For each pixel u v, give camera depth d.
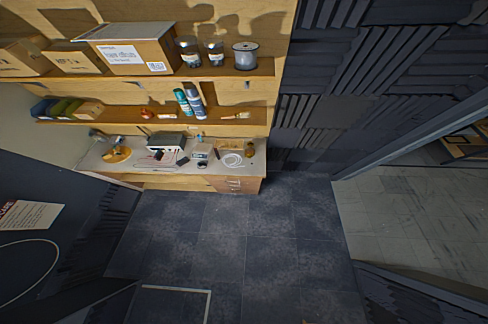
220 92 0.823
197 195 1.819
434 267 1.359
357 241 1.494
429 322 0.767
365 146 1.216
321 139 1.155
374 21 0.496
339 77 0.677
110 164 1.132
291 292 1.296
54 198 1.026
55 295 1.035
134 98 0.898
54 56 0.539
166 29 0.482
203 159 1.118
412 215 1.610
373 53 0.594
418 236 1.499
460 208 1.632
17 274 0.881
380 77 0.680
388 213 1.630
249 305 1.260
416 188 1.774
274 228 1.584
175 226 1.630
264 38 0.574
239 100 0.869
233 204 1.742
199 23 0.542
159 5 0.502
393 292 0.987
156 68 0.547
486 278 1.304
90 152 1.206
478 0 0.445
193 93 0.692
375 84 0.710
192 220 1.659
